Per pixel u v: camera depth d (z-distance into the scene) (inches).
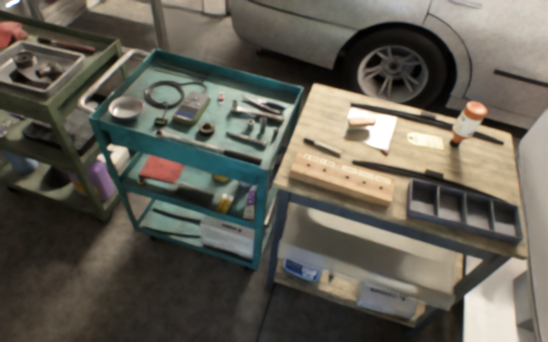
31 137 63.09
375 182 42.92
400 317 63.01
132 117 49.02
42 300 64.97
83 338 61.65
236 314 66.49
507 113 92.77
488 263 44.09
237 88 56.64
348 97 54.90
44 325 62.37
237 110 52.49
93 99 72.05
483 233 40.71
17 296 65.03
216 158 46.23
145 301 66.61
